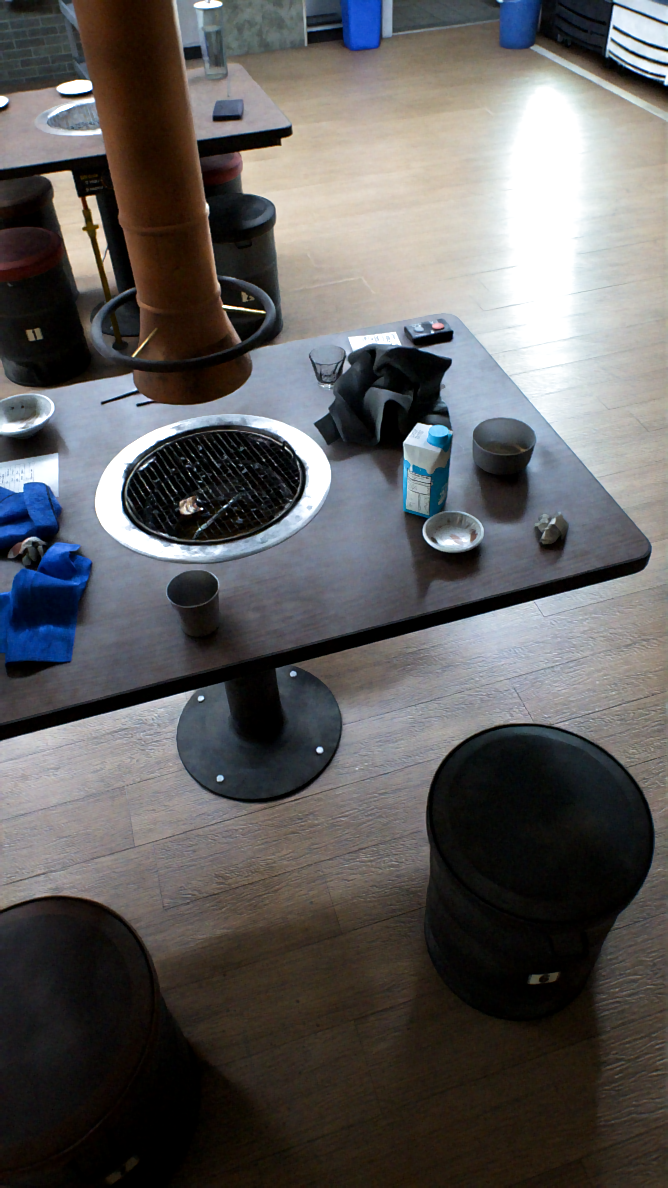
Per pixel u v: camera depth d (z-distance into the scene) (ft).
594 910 3.789
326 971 5.049
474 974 4.553
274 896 5.387
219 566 4.147
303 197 13.463
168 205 3.384
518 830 4.039
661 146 14.329
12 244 9.092
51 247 9.056
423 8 22.055
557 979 4.385
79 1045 3.459
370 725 6.277
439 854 4.016
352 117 16.123
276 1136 4.465
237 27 19.256
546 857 3.938
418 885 5.396
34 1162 3.217
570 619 6.925
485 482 4.512
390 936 5.178
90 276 11.803
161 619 3.914
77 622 3.925
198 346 3.816
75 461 4.810
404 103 16.579
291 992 4.973
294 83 17.857
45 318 9.299
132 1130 3.684
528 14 18.401
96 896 5.442
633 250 11.611
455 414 4.968
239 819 5.782
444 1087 4.592
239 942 5.192
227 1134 4.481
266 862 5.552
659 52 15.566
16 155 8.488
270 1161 4.388
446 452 4.074
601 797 4.147
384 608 3.900
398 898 5.342
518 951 4.119
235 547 4.224
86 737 6.318
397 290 11.101
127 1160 3.812
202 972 5.075
